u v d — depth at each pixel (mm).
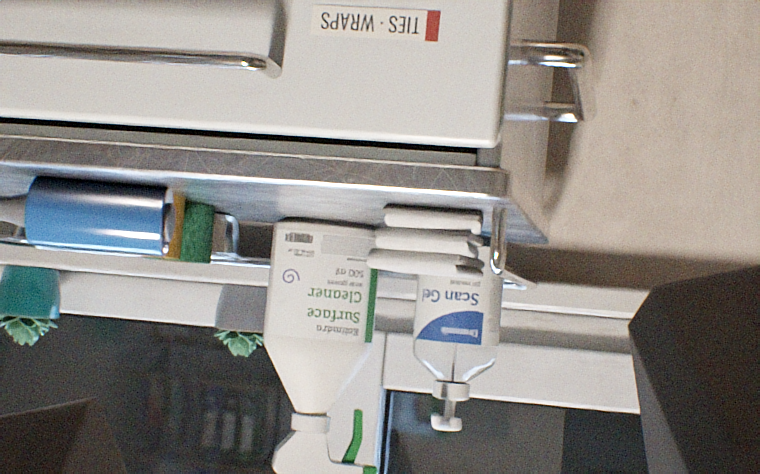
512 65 886
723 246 1323
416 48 849
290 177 864
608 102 1352
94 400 81
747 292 75
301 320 1195
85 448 77
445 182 845
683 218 1331
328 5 861
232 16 872
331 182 859
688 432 65
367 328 1214
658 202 1337
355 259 1206
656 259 1333
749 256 1317
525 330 1446
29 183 1069
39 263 1407
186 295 1516
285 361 1199
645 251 1336
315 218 1198
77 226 960
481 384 1428
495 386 1425
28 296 1429
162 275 1383
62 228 961
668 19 1348
